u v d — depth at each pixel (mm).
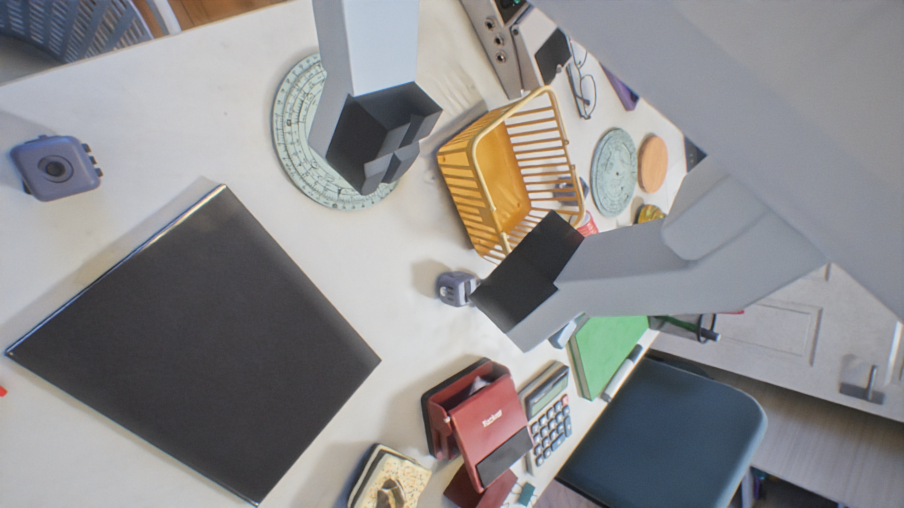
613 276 62
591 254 72
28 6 630
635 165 750
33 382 290
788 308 1675
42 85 272
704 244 53
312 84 373
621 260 65
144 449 338
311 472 436
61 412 302
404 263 472
